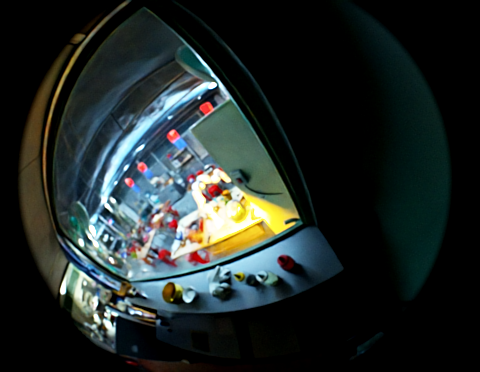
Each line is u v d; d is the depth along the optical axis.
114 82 0.547
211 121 0.689
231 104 0.586
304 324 0.502
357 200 0.508
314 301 0.838
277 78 0.231
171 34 0.445
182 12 0.118
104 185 2.969
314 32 0.148
